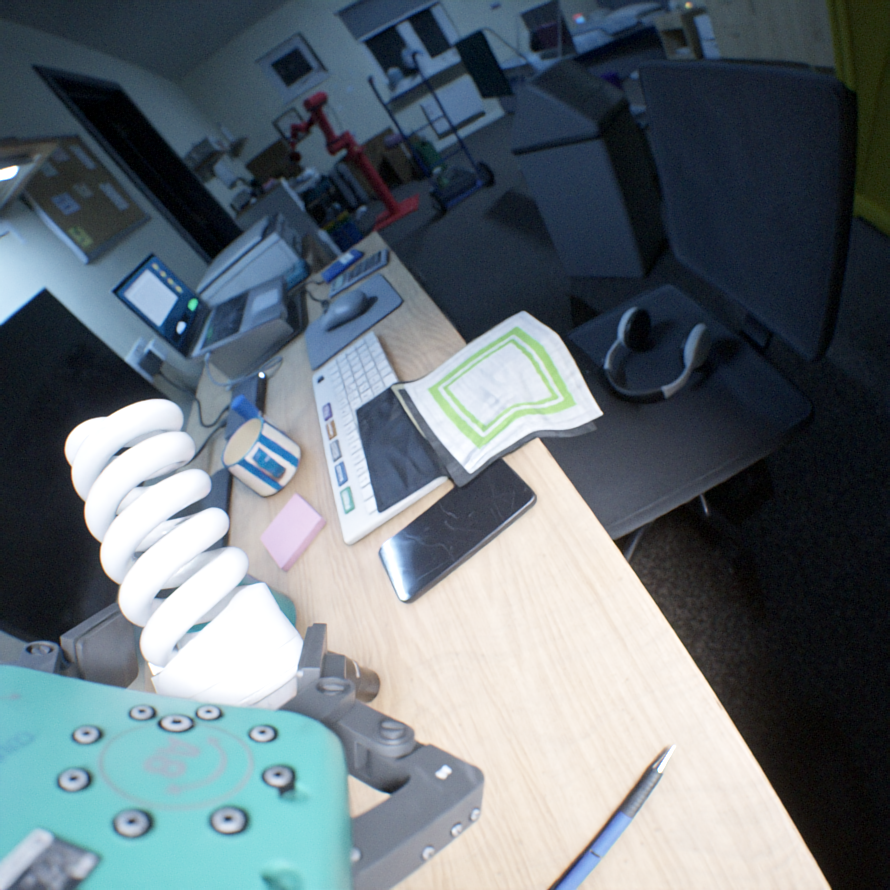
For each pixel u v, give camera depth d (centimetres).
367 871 5.3
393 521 44.3
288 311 102.1
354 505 46.2
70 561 38.3
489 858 21.2
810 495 84.2
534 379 48.4
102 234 102.7
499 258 222.4
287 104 387.3
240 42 326.6
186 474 14.8
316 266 131.4
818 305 44.6
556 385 48.3
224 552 14.9
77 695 6.5
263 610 14.1
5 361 40.7
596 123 114.6
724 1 225.0
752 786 17.1
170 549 12.8
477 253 238.5
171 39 225.2
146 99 208.8
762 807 16.0
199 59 312.1
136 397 64.8
